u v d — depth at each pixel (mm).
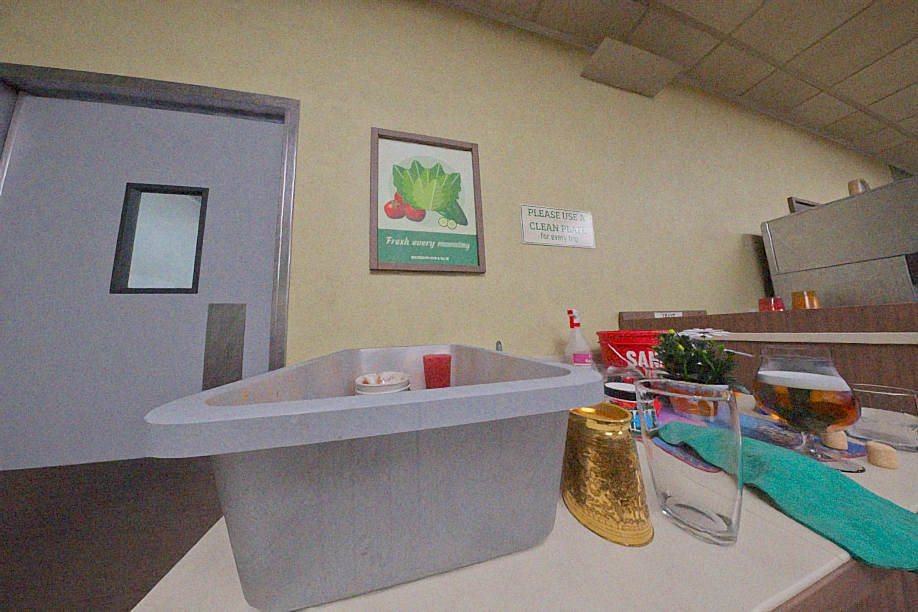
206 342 649
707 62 1201
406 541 155
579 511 215
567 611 144
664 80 1111
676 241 1095
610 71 1072
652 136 1157
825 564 158
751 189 1312
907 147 1767
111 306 608
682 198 1148
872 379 404
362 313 723
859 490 207
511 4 975
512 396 147
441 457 159
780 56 1158
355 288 727
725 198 1237
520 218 898
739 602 141
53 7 625
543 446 179
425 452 157
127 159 658
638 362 645
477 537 168
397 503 153
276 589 137
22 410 538
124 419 585
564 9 993
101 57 641
